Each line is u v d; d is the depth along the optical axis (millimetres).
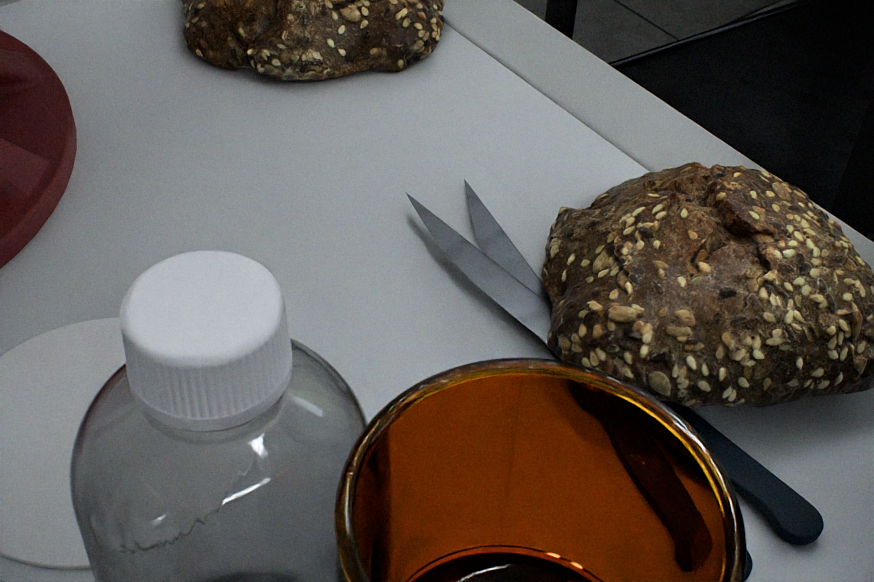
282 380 211
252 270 211
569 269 384
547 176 448
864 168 1150
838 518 337
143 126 464
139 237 416
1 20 517
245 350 198
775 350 343
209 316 202
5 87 458
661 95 1629
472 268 400
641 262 361
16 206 410
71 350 374
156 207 428
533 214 431
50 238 414
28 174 419
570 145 463
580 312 358
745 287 349
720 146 464
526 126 471
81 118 466
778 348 342
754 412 365
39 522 327
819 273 354
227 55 488
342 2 486
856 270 362
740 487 336
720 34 1750
